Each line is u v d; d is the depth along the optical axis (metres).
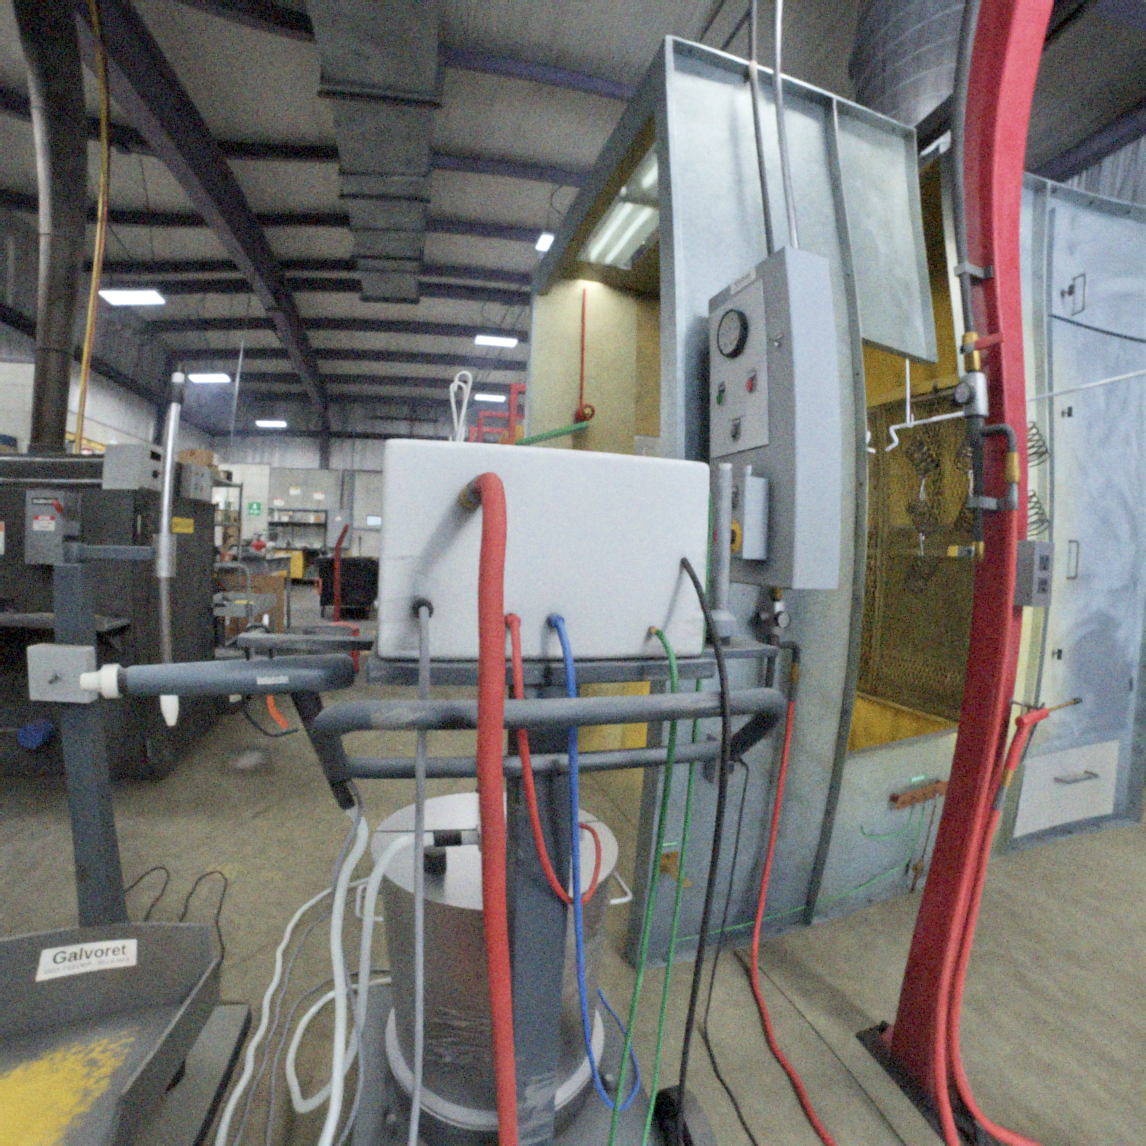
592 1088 0.820
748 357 1.079
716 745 0.579
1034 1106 0.903
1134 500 1.807
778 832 1.419
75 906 1.276
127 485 2.056
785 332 0.959
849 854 1.498
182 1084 0.828
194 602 2.714
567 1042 0.748
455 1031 0.698
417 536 0.510
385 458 0.503
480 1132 0.677
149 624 2.127
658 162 1.287
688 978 1.255
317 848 1.845
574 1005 0.752
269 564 5.679
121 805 1.858
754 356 1.058
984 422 0.832
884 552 2.446
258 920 1.361
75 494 1.978
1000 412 0.826
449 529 0.516
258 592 5.406
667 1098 0.750
